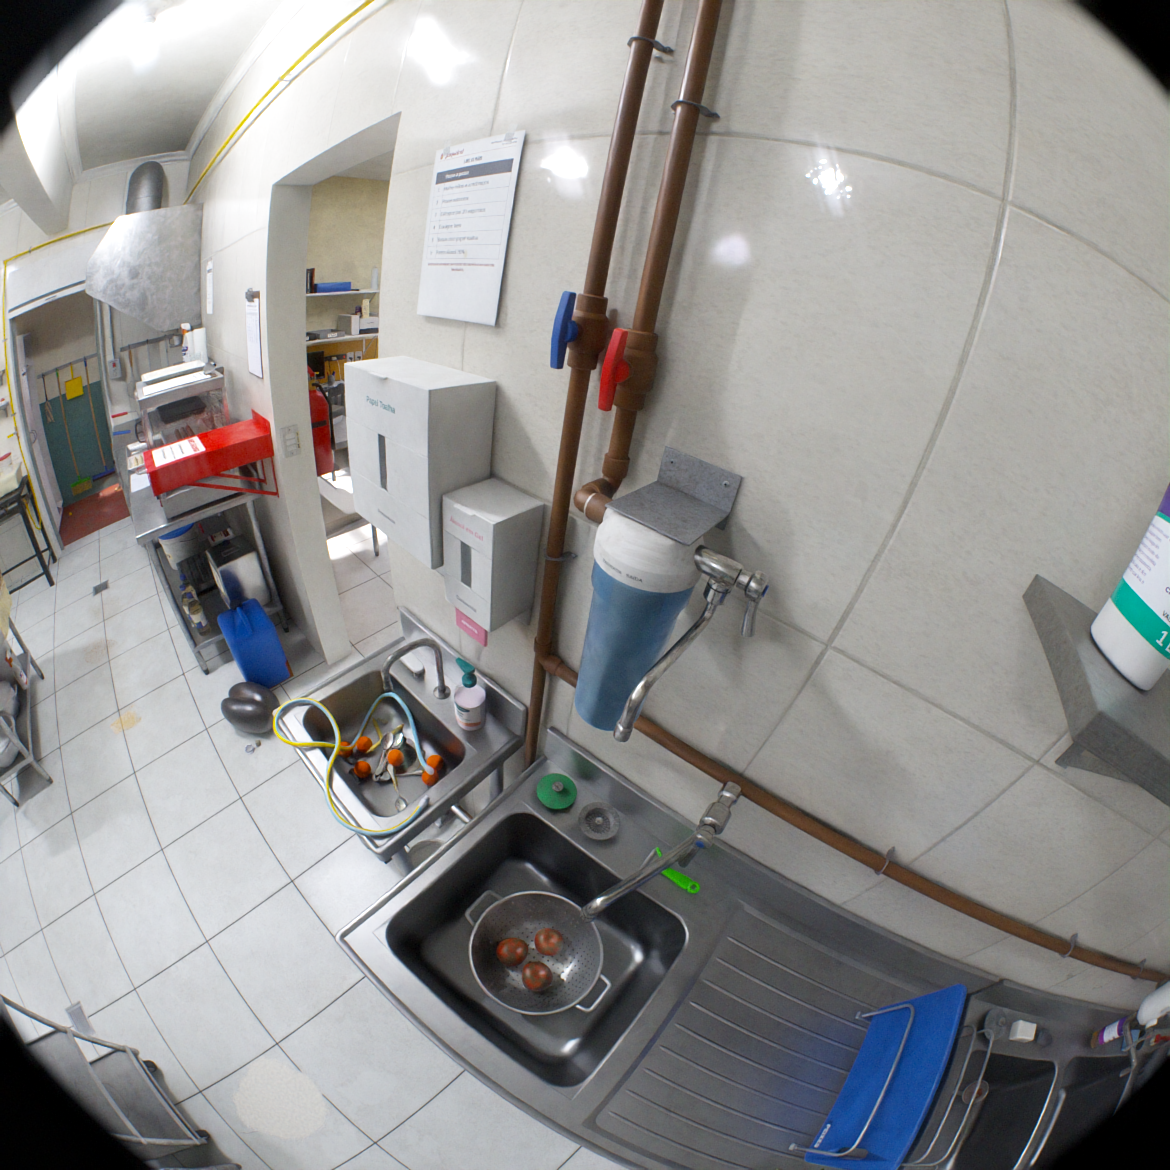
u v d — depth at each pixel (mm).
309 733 886
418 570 998
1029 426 280
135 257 1204
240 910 1001
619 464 527
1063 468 270
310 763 796
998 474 315
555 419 599
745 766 641
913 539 390
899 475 377
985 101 152
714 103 302
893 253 293
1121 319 176
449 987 658
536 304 539
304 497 1569
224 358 1585
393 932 602
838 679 498
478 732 973
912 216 265
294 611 2104
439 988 583
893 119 221
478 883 853
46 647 1402
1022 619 339
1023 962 404
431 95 458
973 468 329
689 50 255
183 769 1336
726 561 431
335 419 2398
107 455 2770
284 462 1429
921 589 401
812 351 380
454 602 738
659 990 571
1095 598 278
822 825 568
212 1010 647
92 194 957
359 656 2134
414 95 473
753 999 560
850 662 481
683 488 522
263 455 1388
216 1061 489
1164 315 137
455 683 1073
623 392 476
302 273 1122
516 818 846
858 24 168
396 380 574
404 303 687
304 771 1549
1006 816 398
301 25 489
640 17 247
